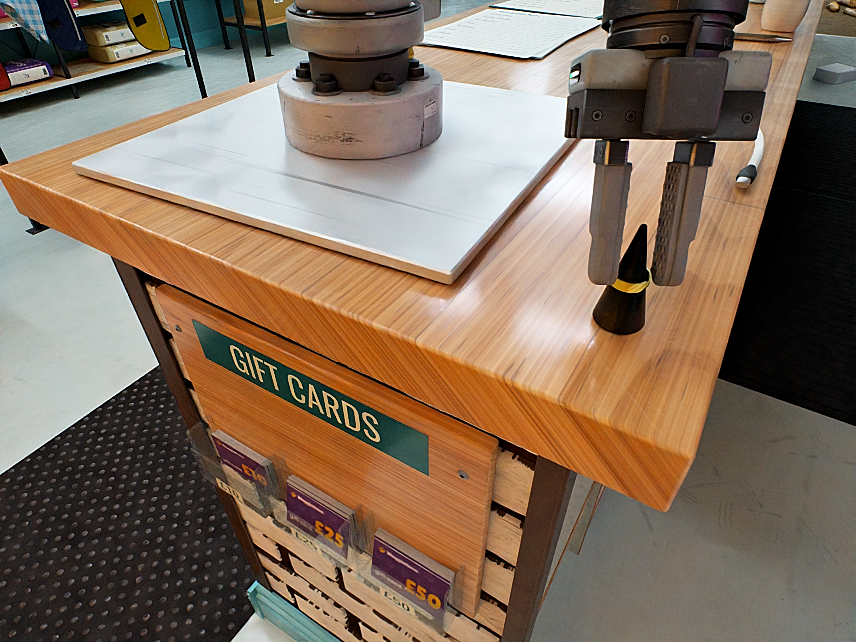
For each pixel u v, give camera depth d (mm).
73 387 1552
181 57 4524
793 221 2261
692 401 249
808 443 1381
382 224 357
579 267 336
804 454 1355
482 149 457
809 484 1287
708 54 218
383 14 398
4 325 1773
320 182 408
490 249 353
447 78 664
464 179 411
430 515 457
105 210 399
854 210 2330
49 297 1892
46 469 1331
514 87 633
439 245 336
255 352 465
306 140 444
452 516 437
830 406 1463
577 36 840
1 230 2264
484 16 946
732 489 1278
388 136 433
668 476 238
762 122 536
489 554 481
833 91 3683
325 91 427
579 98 236
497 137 478
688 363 269
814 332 1703
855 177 2589
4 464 1346
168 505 1251
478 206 376
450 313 301
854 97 3578
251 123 510
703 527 1203
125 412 1473
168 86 3873
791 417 1448
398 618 692
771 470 1318
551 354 274
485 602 529
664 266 261
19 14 1921
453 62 723
